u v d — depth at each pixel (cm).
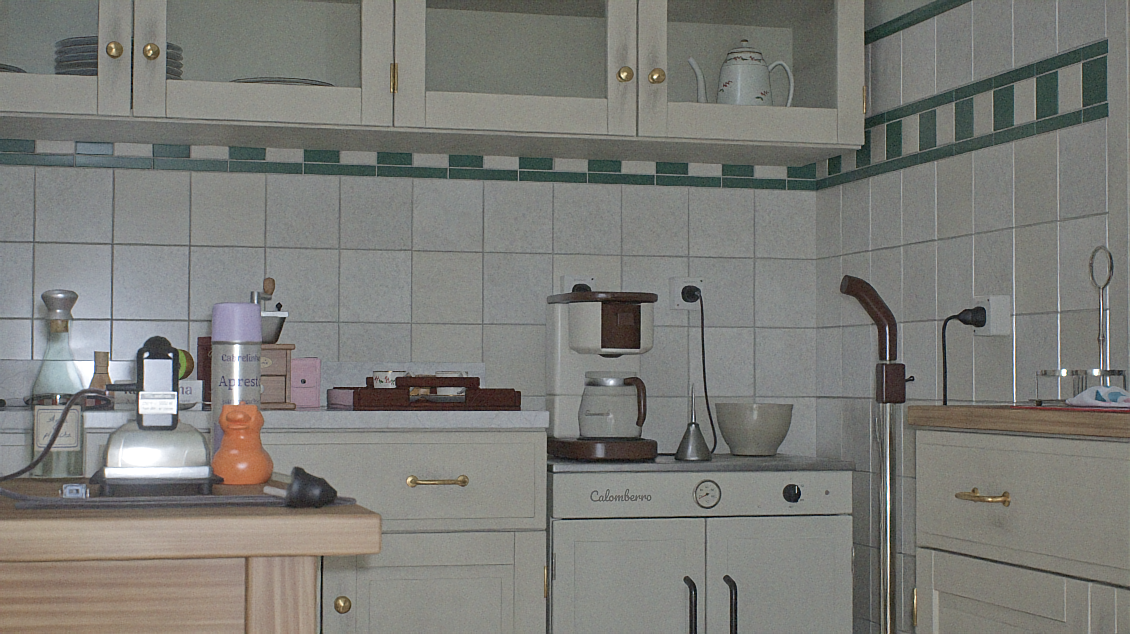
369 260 379.0
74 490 175.6
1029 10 313.5
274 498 172.2
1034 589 243.4
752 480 353.3
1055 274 303.9
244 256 372.5
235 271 372.0
